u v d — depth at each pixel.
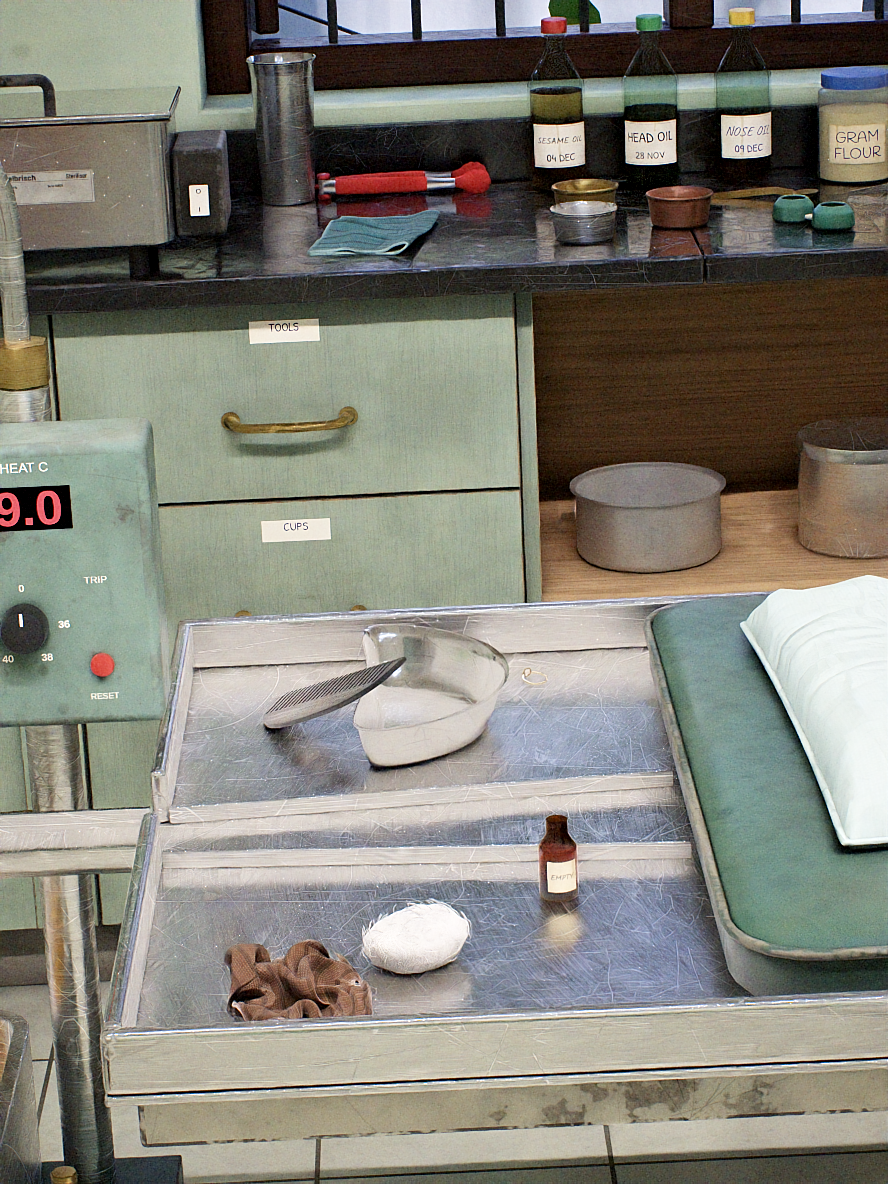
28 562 2.052
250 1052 1.677
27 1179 2.204
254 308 3.287
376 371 3.312
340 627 2.350
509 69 3.774
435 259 3.274
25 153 3.208
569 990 1.789
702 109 3.678
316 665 2.355
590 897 1.915
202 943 1.874
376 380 3.315
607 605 2.350
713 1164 3.107
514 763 2.140
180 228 3.262
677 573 3.471
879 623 2.059
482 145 3.679
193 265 3.296
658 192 3.414
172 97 3.282
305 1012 1.740
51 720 2.088
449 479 3.352
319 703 2.190
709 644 2.193
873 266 3.245
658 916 1.884
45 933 2.223
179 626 2.338
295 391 3.317
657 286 3.249
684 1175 3.088
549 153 3.584
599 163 3.689
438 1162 3.135
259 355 3.303
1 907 3.494
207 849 1.984
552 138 3.578
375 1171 3.122
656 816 2.037
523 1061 1.683
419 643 2.299
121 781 3.450
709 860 1.842
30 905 3.494
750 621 2.181
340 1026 1.674
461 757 2.156
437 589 3.390
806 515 3.519
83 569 2.055
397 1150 3.163
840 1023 1.681
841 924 1.731
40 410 2.099
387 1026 1.675
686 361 3.765
